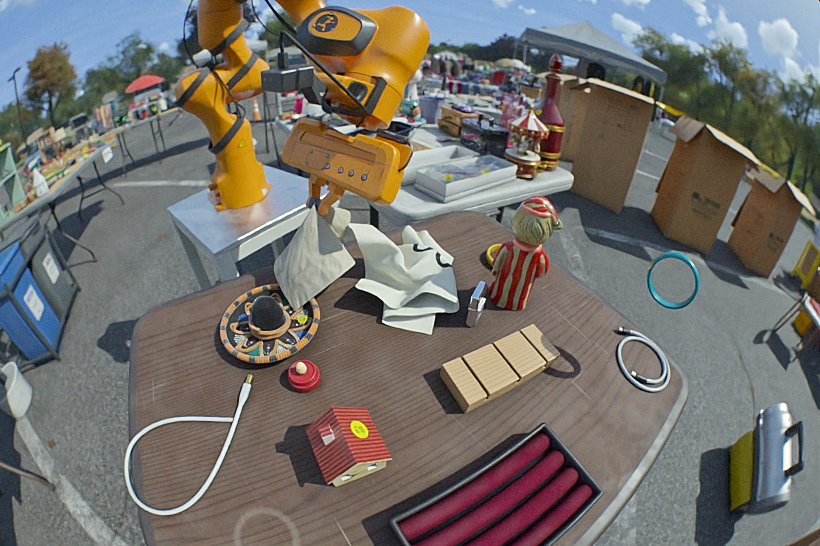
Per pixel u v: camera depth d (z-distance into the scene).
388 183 0.353
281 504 0.237
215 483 0.242
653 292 0.309
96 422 0.838
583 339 0.403
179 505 0.212
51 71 12.196
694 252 2.023
